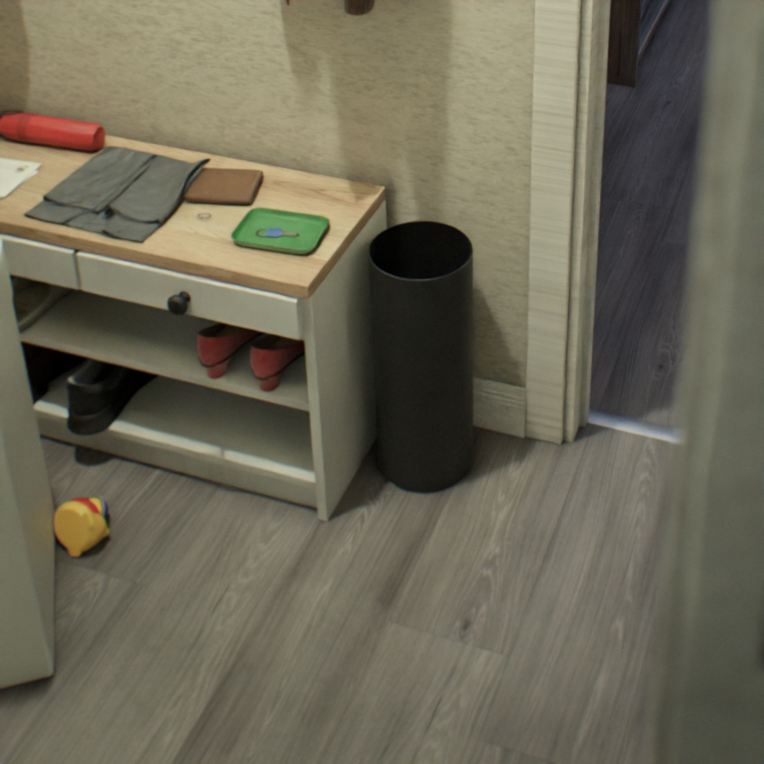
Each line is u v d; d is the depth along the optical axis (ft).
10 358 5.792
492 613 6.211
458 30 6.360
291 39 6.717
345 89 6.743
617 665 5.947
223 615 6.188
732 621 1.185
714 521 1.139
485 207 6.778
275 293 6.115
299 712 5.711
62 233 6.412
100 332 6.938
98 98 7.342
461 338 6.585
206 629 6.113
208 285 6.198
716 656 1.211
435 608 6.235
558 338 6.946
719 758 1.271
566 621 6.171
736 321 1.039
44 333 6.926
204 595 6.296
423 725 5.656
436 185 6.821
